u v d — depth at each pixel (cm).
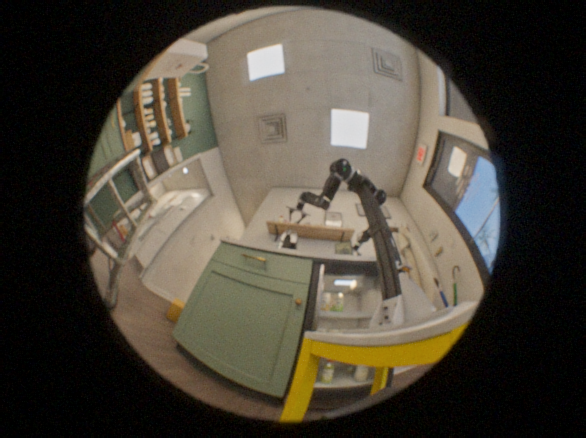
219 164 223.9
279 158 208.6
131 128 42.8
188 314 42.0
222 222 254.9
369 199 48.2
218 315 46.0
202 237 198.6
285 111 153.0
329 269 64.8
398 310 14.7
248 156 215.9
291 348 34.9
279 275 64.6
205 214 204.6
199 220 190.8
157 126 78.7
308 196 71.8
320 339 16.4
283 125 168.6
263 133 180.8
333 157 187.4
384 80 81.9
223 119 171.1
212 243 225.2
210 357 26.3
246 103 149.8
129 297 27.8
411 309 13.9
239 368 25.3
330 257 68.5
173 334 29.1
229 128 182.6
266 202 209.6
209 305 49.6
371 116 128.1
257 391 17.5
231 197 279.4
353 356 9.2
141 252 107.3
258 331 41.7
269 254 75.6
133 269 80.2
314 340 17.7
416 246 97.9
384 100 104.1
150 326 24.6
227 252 77.6
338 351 11.8
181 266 147.1
